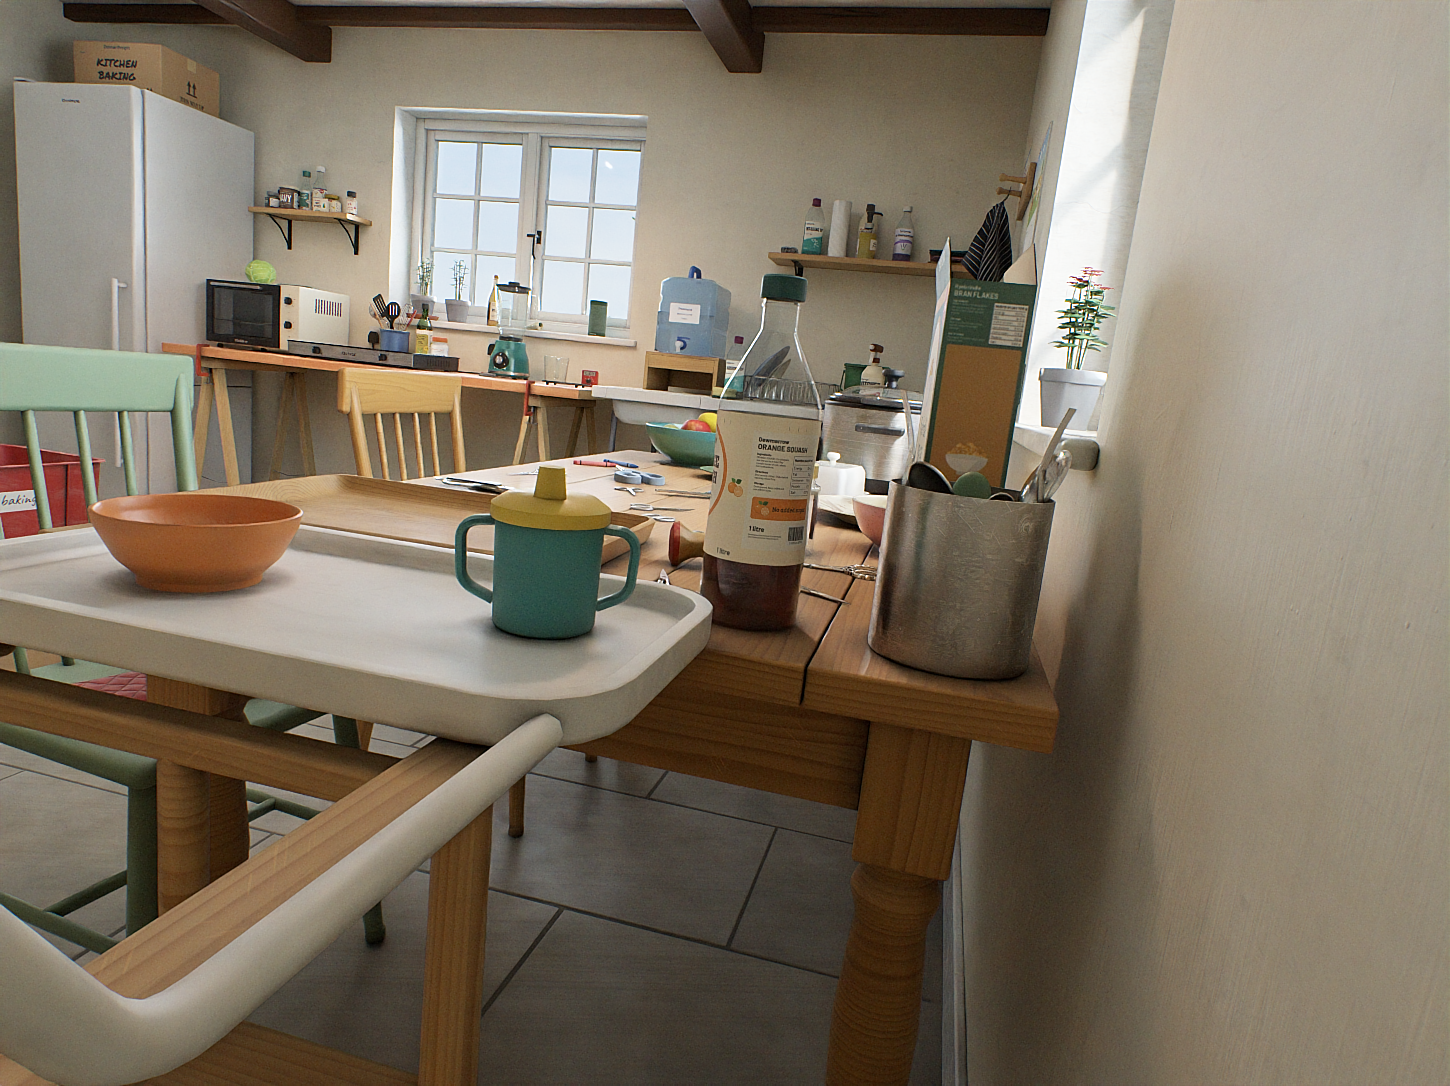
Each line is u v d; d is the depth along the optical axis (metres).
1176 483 0.556
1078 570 0.860
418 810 0.313
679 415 3.213
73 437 3.820
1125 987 0.505
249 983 0.228
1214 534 0.468
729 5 3.019
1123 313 0.826
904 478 0.660
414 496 1.071
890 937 0.707
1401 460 0.290
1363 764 0.285
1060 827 0.761
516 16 3.532
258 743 0.446
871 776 0.682
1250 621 0.399
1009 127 3.375
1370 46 0.363
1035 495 0.655
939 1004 1.420
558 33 3.743
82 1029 0.179
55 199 3.656
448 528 0.936
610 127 3.909
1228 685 0.415
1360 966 0.270
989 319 0.752
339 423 4.288
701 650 0.594
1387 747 0.273
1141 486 0.650
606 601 0.574
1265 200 0.466
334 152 4.079
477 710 0.410
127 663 0.456
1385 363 0.310
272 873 0.305
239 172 4.057
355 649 0.496
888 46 3.436
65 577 0.574
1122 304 0.838
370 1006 1.284
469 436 4.128
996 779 1.277
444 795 0.326
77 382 1.253
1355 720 0.294
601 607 0.574
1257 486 0.416
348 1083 0.472
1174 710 0.491
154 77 3.698
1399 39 0.337
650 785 2.070
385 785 0.375
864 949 0.718
